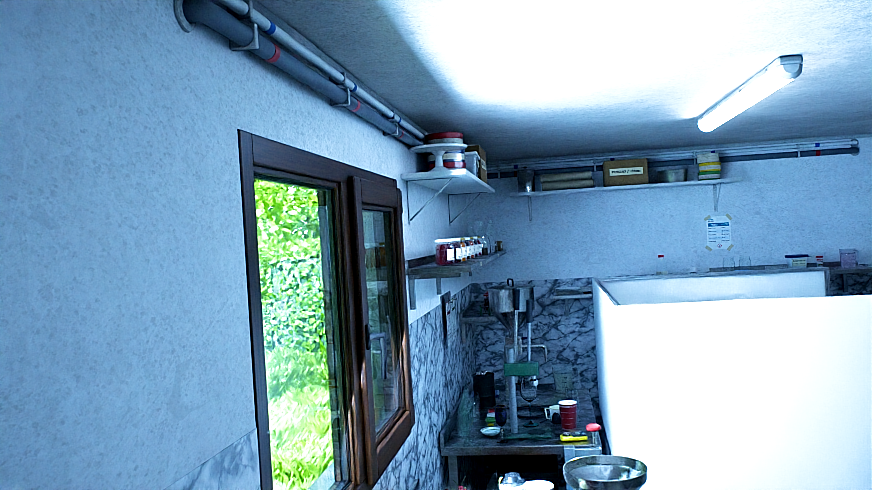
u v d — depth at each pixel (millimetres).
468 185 3454
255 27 1335
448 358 3787
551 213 4935
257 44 1339
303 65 1605
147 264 1032
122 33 1003
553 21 1724
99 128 939
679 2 1634
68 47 887
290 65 1531
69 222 870
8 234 771
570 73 2315
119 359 954
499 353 5003
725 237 4775
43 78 839
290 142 1637
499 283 4994
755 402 2545
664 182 4629
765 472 2545
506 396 4137
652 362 2593
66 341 853
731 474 2561
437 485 3248
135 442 979
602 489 1745
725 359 2556
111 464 924
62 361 844
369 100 2236
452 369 3906
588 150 4673
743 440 2553
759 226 4745
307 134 1757
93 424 893
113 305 947
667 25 1818
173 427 1076
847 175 4662
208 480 1169
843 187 4667
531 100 2755
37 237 815
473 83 2381
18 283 782
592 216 4897
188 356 1132
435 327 3437
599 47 2001
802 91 2912
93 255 912
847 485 2506
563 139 4019
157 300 1053
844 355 2499
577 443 3264
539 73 2288
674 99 2923
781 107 3309
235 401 1286
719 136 4321
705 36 1950
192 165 1180
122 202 981
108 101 962
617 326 2609
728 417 2559
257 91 1465
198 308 1172
